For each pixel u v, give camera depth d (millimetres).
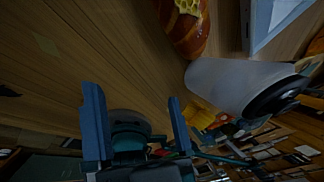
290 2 121
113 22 115
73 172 1362
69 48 125
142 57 152
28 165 1085
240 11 133
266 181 250
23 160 1266
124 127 197
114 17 112
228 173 2082
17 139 953
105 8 105
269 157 1835
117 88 185
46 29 108
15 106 168
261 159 1888
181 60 170
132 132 208
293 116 1911
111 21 114
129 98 211
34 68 133
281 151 1773
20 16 97
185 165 80
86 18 108
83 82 67
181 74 193
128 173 60
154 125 328
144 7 111
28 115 188
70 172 1318
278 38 179
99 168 60
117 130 196
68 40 118
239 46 174
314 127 1679
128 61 152
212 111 342
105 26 116
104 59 143
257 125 605
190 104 272
